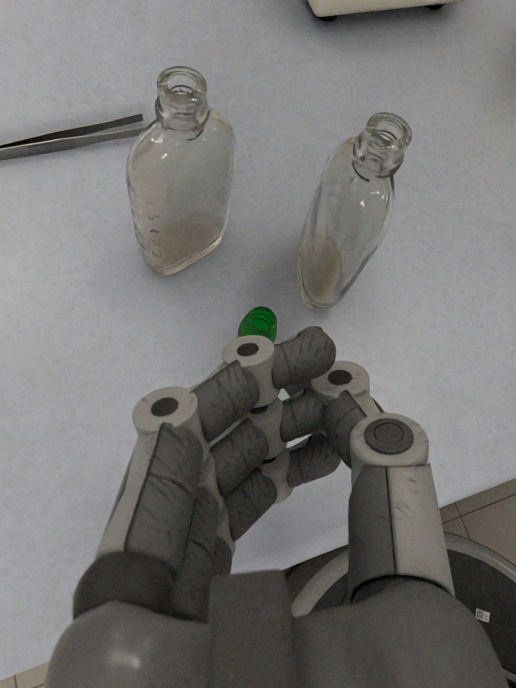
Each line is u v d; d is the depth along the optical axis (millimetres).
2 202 321
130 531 131
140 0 400
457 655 106
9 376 284
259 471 223
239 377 186
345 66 407
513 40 450
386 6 413
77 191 331
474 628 115
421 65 421
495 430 316
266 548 272
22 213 320
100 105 358
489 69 432
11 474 266
